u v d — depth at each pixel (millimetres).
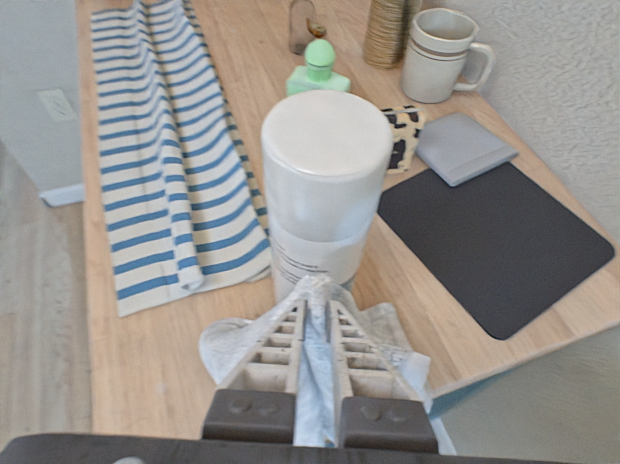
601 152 459
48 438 73
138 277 402
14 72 1134
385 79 609
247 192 441
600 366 536
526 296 402
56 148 1366
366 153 182
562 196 485
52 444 71
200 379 351
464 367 364
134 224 439
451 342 377
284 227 217
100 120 535
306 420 226
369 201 202
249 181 480
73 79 1204
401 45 591
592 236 447
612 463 559
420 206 464
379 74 615
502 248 434
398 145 453
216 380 288
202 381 350
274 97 576
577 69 461
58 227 1492
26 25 1054
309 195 186
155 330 375
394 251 433
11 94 1179
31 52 1109
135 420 331
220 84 587
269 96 577
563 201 481
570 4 449
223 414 85
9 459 68
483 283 409
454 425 1008
